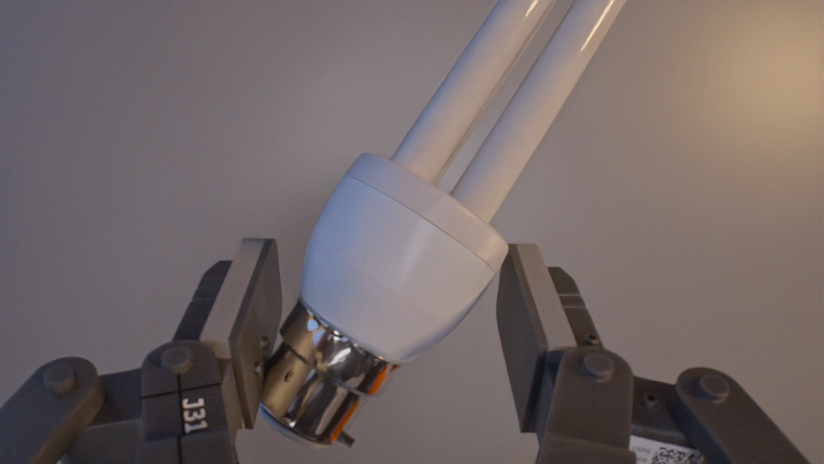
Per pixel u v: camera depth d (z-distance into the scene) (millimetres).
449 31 404
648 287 432
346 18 398
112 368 405
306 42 397
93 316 401
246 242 122
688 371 90
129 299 402
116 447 83
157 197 398
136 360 406
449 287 109
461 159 412
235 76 395
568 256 425
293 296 411
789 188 436
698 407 82
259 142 400
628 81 417
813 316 448
